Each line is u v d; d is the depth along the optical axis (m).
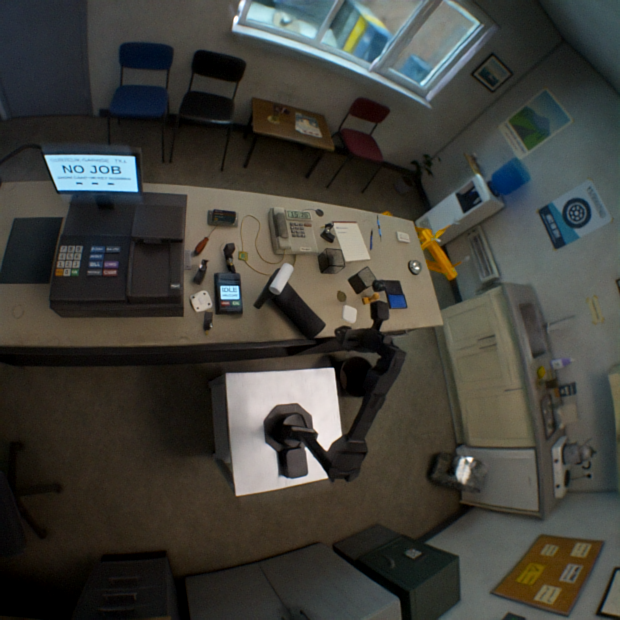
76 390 1.290
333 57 1.867
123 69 1.571
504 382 1.929
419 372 2.426
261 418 1.016
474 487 1.707
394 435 2.094
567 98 1.619
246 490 0.890
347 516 1.696
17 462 0.957
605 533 0.888
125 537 1.095
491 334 2.069
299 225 1.167
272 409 1.046
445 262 2.362
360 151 2.413
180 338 0.850
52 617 0.607
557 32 1.374
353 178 2.965
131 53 1.379
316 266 1.176
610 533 0.858
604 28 0.660
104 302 0.688
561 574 0.794
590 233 1.676
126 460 1.286
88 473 1.154
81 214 0.724
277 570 1.201
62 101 1.602
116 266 0.708
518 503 1.600
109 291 0.684
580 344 1.766
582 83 1.441
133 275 0.687
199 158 2.201
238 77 1.819
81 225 0.715
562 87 1.628
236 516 1.423
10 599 0.525
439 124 2.684
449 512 2.044
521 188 2.235
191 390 1.604
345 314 1.140
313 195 2.603
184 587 1.095
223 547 1.308
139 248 0.717
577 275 1.805
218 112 1.858
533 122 1.992
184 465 1.423
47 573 0.750
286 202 1.228
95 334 0.732
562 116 1.714
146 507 1.228
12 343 0.590
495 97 2.270
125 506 1.176
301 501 1.620
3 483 0.637
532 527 1.396
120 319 0.782
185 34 1.470
